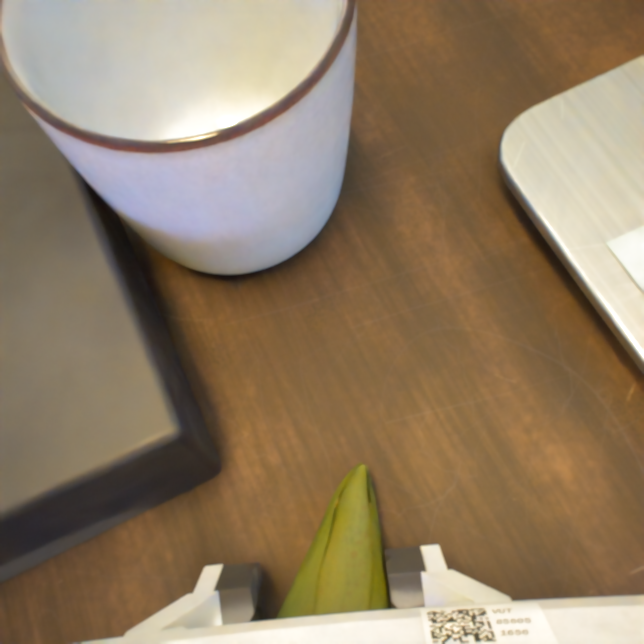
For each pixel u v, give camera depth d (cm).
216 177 17.0
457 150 25.5
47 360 18.1
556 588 19.7
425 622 13.5
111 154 16.3
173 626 16.4
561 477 20.8
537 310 22.9
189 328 23.7
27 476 17.0
